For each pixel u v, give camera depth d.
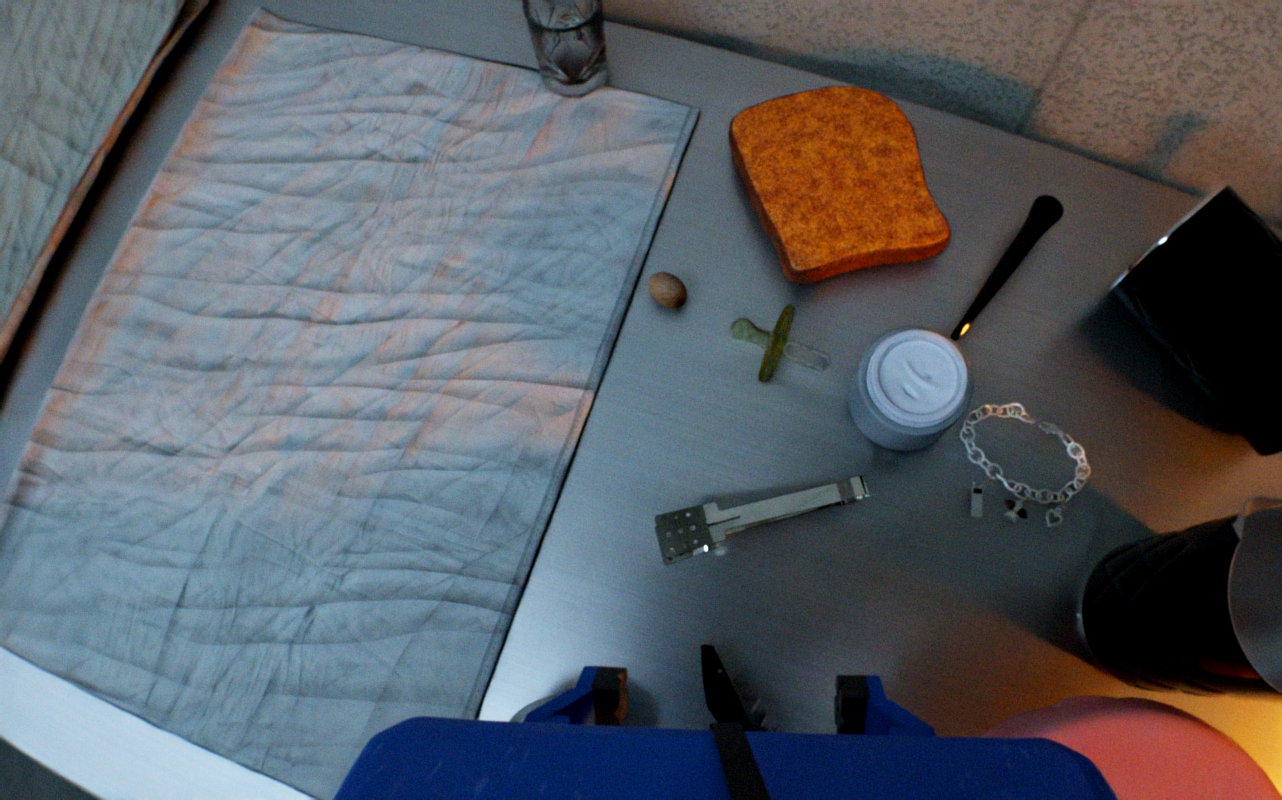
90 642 0.426
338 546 0.438
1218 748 0.301
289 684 0.421
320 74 0.508
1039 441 0.452
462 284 0.472
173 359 0.464
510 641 0.430
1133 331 0.467
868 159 0.464
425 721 0.208
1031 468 0.449
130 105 0.497
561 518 0.445
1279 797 0.298
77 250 0.487
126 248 0.471
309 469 0.447
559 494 0.448
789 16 0.494
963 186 0.489
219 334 0.467
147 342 0.466
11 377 0.467
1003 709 0.420
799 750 0.199
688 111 0.498
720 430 0.455
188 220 0.484
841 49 0.508
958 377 0.416
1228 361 0.399
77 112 0.507
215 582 0.433
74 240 0.489
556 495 0.444
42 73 0.517
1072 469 0.449
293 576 0.434
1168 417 0.455
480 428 0.452
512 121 0.497
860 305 0.471
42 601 0.432
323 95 0.504
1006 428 0.454
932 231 0.454
